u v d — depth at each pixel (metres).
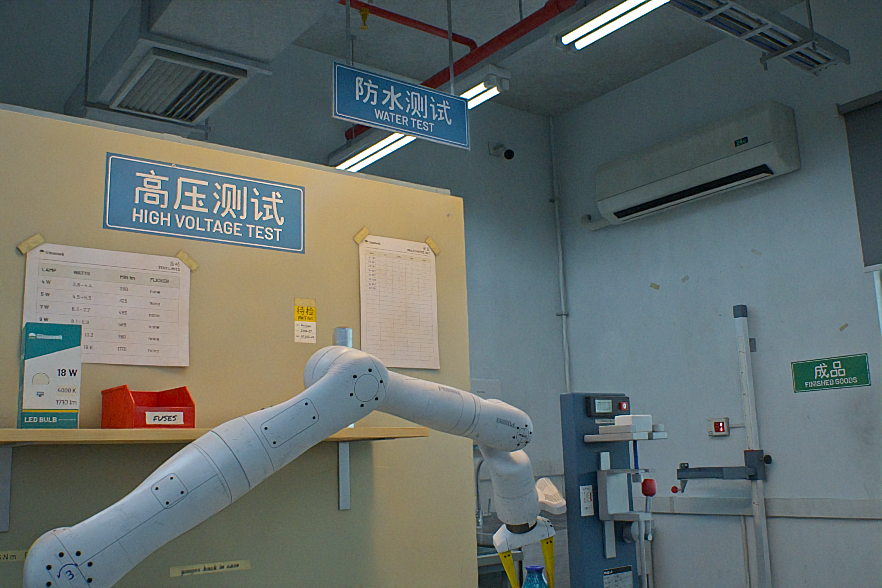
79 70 3.479
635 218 4.471
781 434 3.790
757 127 3.768
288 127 4.052
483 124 4.847
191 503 0.993
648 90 4.603
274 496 1.644
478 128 4.817
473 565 1.904
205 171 1.673
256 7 2.394
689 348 4.241
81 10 3.526
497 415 1.297
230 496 1.027
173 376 1.564
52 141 1.501
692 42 4.261
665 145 4.200
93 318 1.491
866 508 3.420
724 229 4.134
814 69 3.408
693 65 4.368
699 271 4.233
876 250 3.491
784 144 3.754
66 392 1.309
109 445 1.472
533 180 5.017
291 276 1.751
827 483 3.592
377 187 1.924
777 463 3.792
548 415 4.761
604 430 1.408
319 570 1.673
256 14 2.433
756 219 3.992
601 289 4.760
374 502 1.777
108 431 1.275
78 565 0.919
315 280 1.784
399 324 1.894
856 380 3.530
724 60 4.213
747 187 4.047
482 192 4.749
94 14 3.558
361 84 2.789
